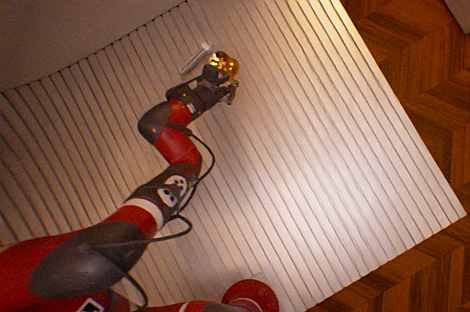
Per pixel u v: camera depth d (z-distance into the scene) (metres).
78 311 0.620
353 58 1.221
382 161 1.186
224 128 1.199
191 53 1.237
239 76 1.218
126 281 1.152
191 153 0.872
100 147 1.196
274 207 1.173
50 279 0.480
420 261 1.883
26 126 1.207
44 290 0.485
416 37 2.001
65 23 1.059
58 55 1.158
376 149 1.190
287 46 1.226
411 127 1.196
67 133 1.201
